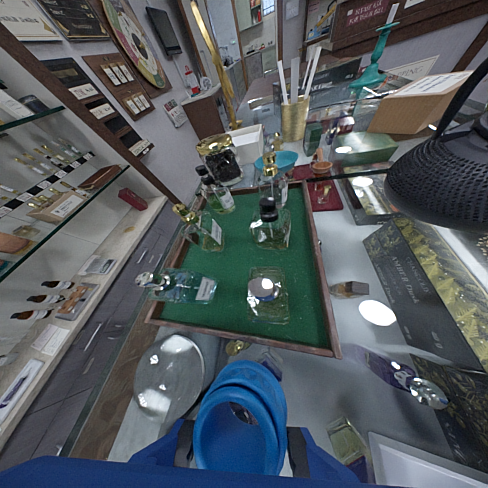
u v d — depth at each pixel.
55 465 0.062
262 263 0.181
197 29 1.769
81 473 0.059
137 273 0.899
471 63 1.021
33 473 0.059
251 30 4.868
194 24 1.714
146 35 1.236
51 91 0.558
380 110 0.272
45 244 0.703
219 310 0.160
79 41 0.847
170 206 1.183
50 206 0.561
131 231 0.916
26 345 0.603
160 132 1.410
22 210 0.642
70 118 0.641
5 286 0.598
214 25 3.725
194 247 0.227
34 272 0.669
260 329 0.140
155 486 0.056
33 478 0.057
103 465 0.063
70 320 0.614
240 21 4.598
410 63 1.046
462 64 1.019
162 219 1.100
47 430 0.545
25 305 0.644
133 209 1.086
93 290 0.676
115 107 1.025
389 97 0.253
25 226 0.603
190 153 1.879
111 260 0.768
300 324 0.135
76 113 0.625
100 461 0.065
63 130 0.695
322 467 0.073
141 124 1.217
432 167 0.124
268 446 0.075
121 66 1.041
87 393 0.658
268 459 0.073
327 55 1.021
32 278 0.664
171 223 1.189
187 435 0.086
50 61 0.726
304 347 0.113
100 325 0.683
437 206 0.126
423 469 0.078
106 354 0.732
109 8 0.965
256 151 0.326
